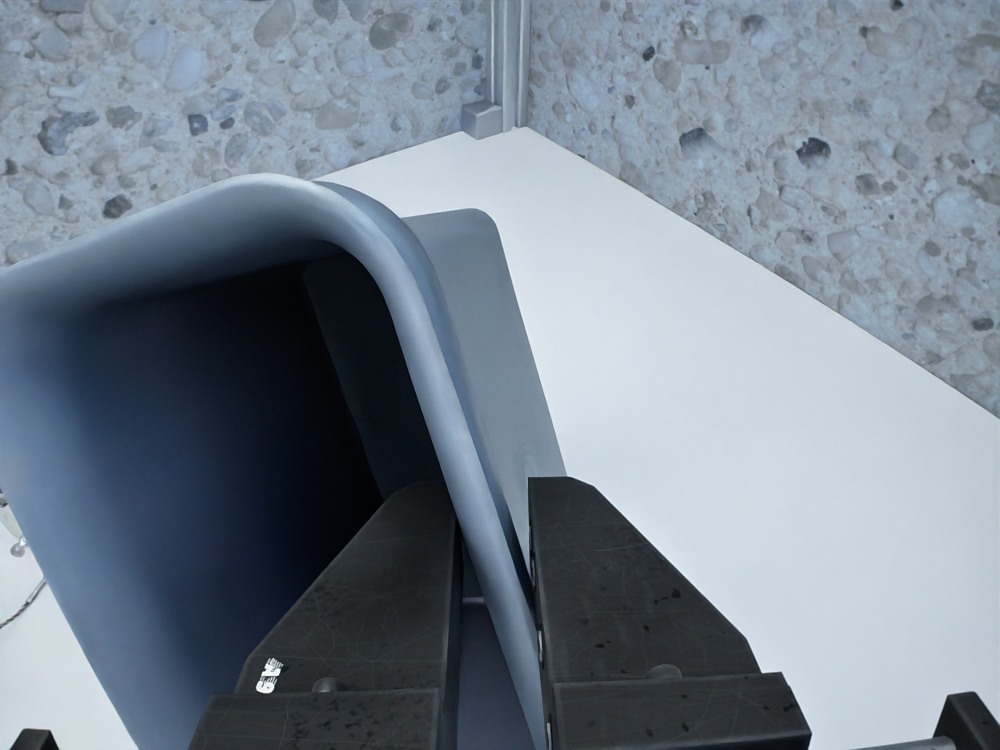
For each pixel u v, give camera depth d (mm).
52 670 312
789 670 319
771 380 458
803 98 460
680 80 538
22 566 351
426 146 682
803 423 431
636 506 387
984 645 325
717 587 351
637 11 541
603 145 639
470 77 677
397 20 598
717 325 496
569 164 659
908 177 424
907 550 365
